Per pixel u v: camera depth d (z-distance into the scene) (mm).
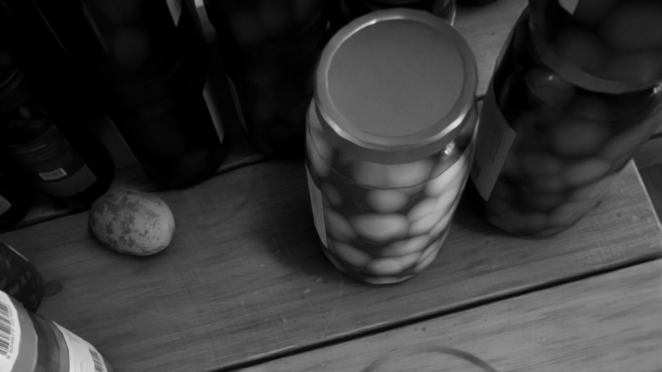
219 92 450
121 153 447
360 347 395
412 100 264
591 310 384
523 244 398
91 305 423
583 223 397
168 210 401
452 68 265
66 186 407
